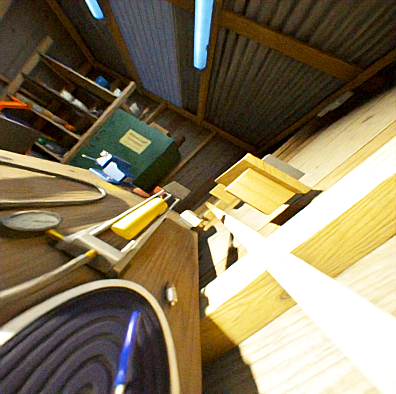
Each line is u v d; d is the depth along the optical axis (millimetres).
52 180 241
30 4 961
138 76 1212
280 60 585
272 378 110
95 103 1398
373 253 126
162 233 301
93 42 1173
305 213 164
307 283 102
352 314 74
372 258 124
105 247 128
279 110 787
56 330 72
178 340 114
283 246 148
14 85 1141
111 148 950
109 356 74
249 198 227
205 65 702
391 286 103
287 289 109
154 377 77
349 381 85
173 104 1285
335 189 160
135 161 928
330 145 384
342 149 319
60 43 1193
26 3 949
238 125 1089
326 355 99
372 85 495
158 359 85
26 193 173
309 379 96
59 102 1445
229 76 775
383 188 125
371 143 258
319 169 322
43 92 1359
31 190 184
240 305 145
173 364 89
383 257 119
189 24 654
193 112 1279
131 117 924
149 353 85
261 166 204
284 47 534
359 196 129
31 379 55
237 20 539
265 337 135
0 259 96
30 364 58
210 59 712
